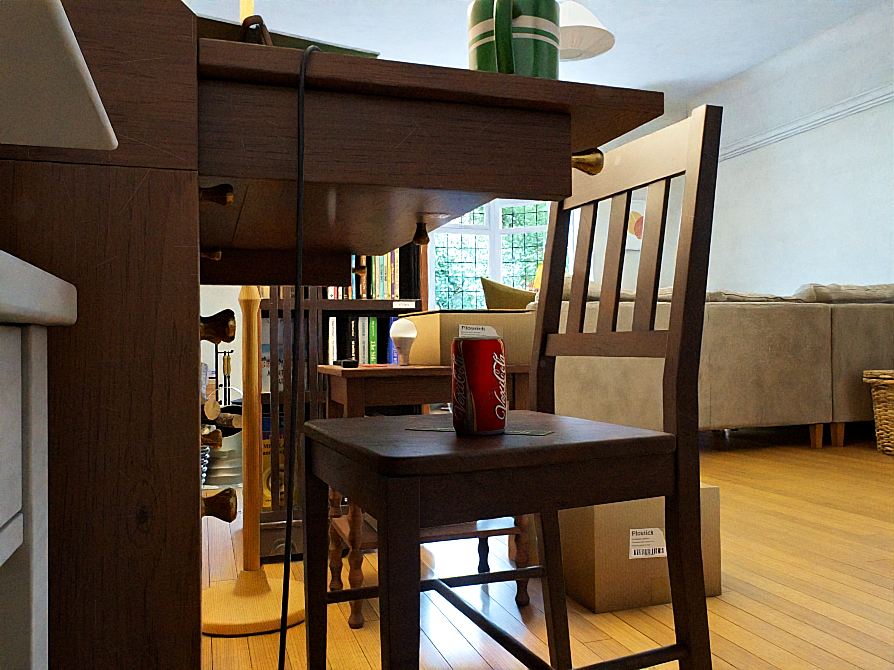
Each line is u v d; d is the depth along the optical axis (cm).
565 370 334.5
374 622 152.1
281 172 49.8
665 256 657.3
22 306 27.1
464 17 478.6
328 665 132.0
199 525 45.6
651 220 101.3
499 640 94.1
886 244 476.1
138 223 44.9
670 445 88.3
